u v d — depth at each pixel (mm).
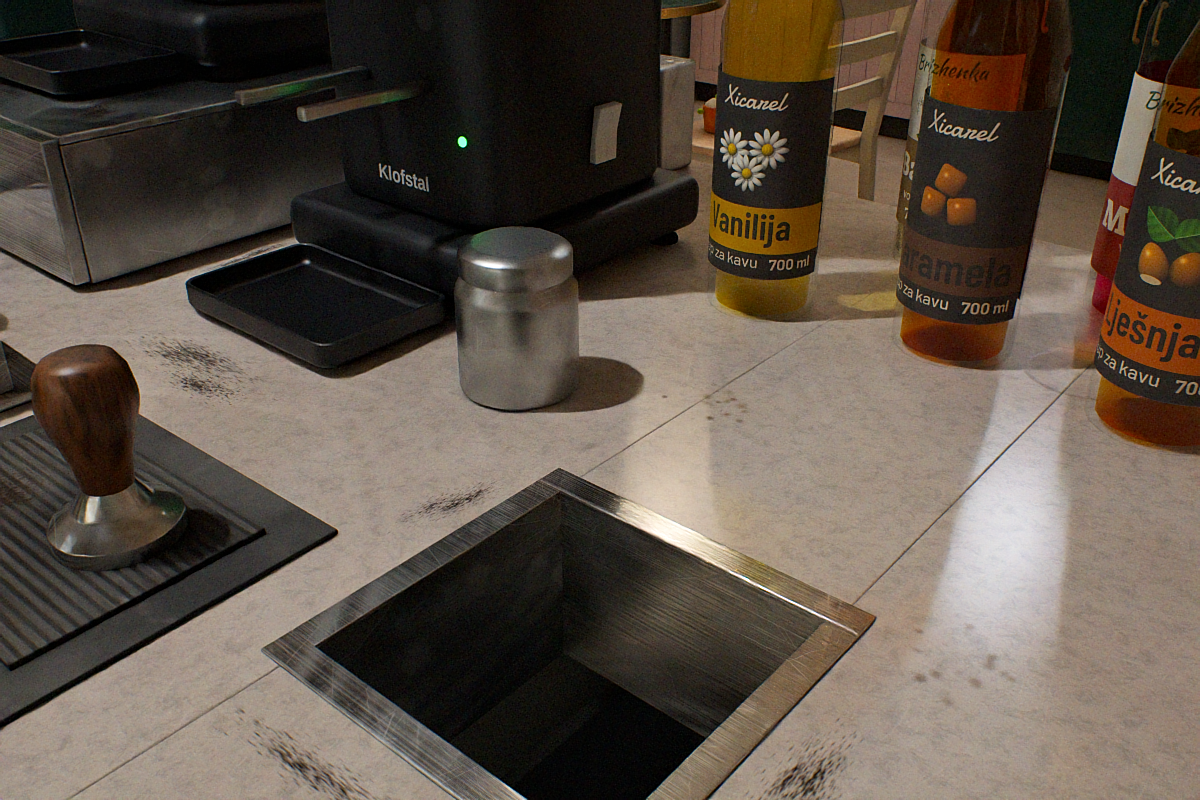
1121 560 477
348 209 736
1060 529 497
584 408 596
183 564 463
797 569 471
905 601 452
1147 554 481
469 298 570
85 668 411
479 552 487
